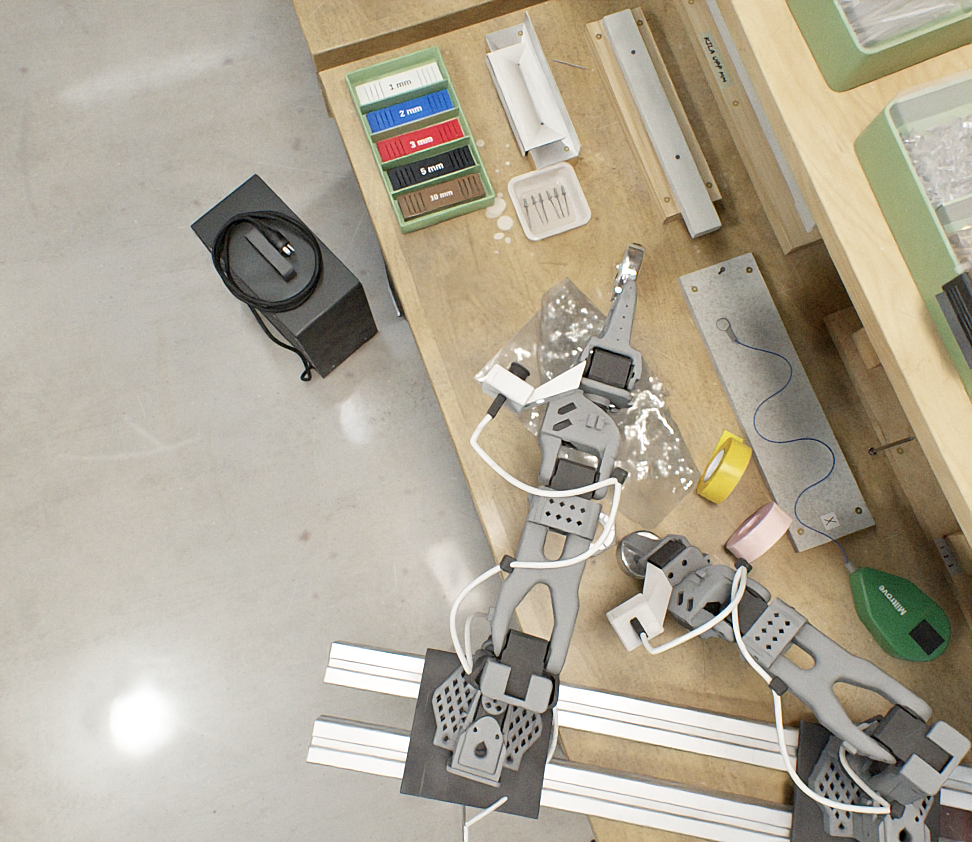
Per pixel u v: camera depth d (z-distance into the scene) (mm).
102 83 1991
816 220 624
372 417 1859
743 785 902
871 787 738
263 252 1581
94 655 1746
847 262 605
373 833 1698
